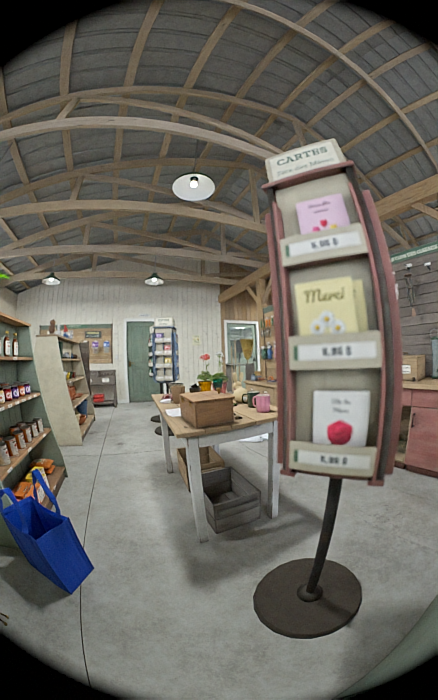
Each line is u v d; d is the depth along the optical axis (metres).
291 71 1.022
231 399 1.066
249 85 1.239
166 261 5.626
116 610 0.387
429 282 1.539
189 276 4.860
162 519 1.159
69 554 0.514
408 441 1.368
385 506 1.035
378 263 0.389
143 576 0.645
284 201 0.528
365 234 0.381
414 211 2.633
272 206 0.503
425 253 1.514
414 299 1.716
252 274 4.534
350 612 0.352
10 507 0.502
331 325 0.435
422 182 1.293
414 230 3.049
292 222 0.519
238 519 1.116
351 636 0.233
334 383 0.469
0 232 1.814
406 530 0.741
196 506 0.967
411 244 3.441
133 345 5.261
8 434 1.038
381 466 0.378
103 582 0.532
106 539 0.859
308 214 0.475
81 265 4.427
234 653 0.252
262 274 4.198
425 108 0.808
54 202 1.648
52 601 0.276
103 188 2.390
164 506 1.314
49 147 1.157
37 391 1.415
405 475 1.313
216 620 0.429
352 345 0.409
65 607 0.282
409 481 1.212
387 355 0.388
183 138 2.004
